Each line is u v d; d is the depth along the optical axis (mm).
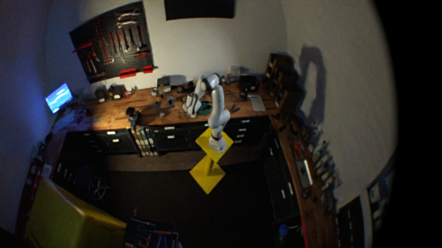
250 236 1513
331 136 940
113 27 1534
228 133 2034
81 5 1248
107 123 1920
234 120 1833
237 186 1995
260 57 1833
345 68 493
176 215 1876
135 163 2451
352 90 455
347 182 570
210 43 1767
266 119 2663
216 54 1879
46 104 1931
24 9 582
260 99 1863
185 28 1632
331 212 699
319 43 802
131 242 922
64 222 714
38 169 1463
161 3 1401
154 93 2114
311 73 1178
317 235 658
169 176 2248
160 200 2031
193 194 2033
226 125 1903
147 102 2067
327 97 936
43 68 1638
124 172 2359
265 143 1869
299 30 1100
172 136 2010
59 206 785
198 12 1454
